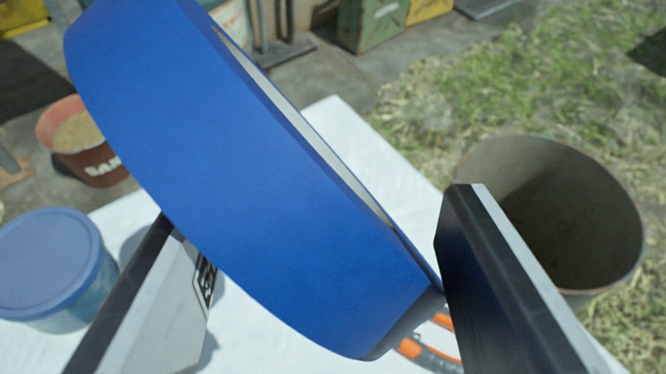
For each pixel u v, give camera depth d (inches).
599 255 36.67
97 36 2.97
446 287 3.63
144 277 2.58
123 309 2.35
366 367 16.38
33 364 15.85
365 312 3.10
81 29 3.17
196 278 3.19
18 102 70.13
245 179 2.58
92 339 2.16
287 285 2.78
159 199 2.61
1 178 60.32
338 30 80.92
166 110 2.62
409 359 16.62
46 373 15.69
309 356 16.53
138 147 2.63
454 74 79.34
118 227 19.58
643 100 77.62
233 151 2.57
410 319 3.52
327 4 83.58
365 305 3.06
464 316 3.16
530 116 73.53
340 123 24.14
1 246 15.32
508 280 2.59
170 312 2.66
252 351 16.55
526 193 43.10
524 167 40.56
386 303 3.15
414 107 73.57
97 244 15.47
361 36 77.24
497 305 2.56
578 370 2.02
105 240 19.15
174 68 2.64
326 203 2.65
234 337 16.84
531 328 2.27
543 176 40.40
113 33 2.90
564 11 94.69
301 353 16.59
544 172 40.00
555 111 74.61
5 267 14.84
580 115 74.30
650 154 69.38
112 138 2.67
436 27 88.26
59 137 56.17
